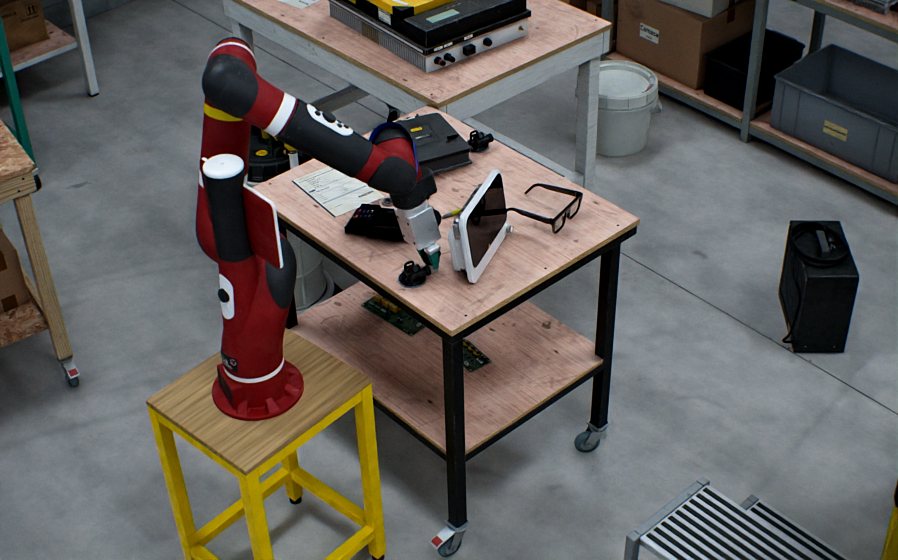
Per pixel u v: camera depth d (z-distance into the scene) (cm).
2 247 369.9
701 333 398.6
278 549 334.2
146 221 455.4
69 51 564.6
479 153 334.7
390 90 367.8
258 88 249.3
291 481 339.9
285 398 285.7
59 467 359.3
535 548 332.4
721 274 422.1
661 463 355.1
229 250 260.4
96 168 484.9
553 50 375.5
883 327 398.4
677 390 378.4
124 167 484.7
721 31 491.7
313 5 404.1
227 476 355.5
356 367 336.1
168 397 288.3
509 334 345.0
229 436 278.0
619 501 344.4
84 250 442.6
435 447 314.1
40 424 373.5
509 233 306.1
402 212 283.1
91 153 493.8
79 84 539.3
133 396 382.4
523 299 291.8
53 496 350.4
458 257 290.0
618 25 517.5
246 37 424.7
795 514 338.3
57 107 524.1
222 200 252.6
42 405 380.1
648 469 353.5
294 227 313.9
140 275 430.1
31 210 347.9
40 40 524.5
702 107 495.7
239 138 271.3
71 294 422.9
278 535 338.0
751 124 479.6
